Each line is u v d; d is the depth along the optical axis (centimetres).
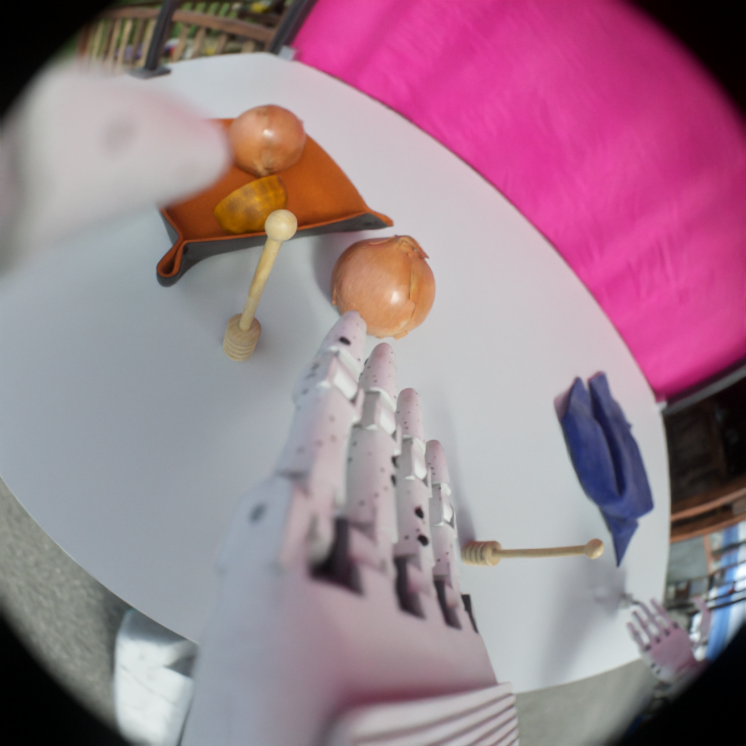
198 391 16.6
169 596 11.0
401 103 55.2
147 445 13.9
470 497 23.3
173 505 13.4
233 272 20.8
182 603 11.1
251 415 17.8
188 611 11.1
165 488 13.5
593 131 41.2
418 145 50.3
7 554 28.8
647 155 38.4
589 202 54.5
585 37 25.3
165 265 14.9
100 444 12.3
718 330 52.1
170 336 16.8
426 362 26.7
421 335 27.7
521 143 51.9
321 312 23.3
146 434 14.1
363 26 40.6
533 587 22.6
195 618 11.1
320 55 47.8
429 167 46.9
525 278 46.0
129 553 10.9
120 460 12.7
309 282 23.9
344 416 7.2
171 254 15.0
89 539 9.8
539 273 51.0
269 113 19.5
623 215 51.3
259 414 18.1
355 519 6.2
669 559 169.2
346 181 26.3
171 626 10.1
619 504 29.0
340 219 23.0
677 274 51.3
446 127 55.4
